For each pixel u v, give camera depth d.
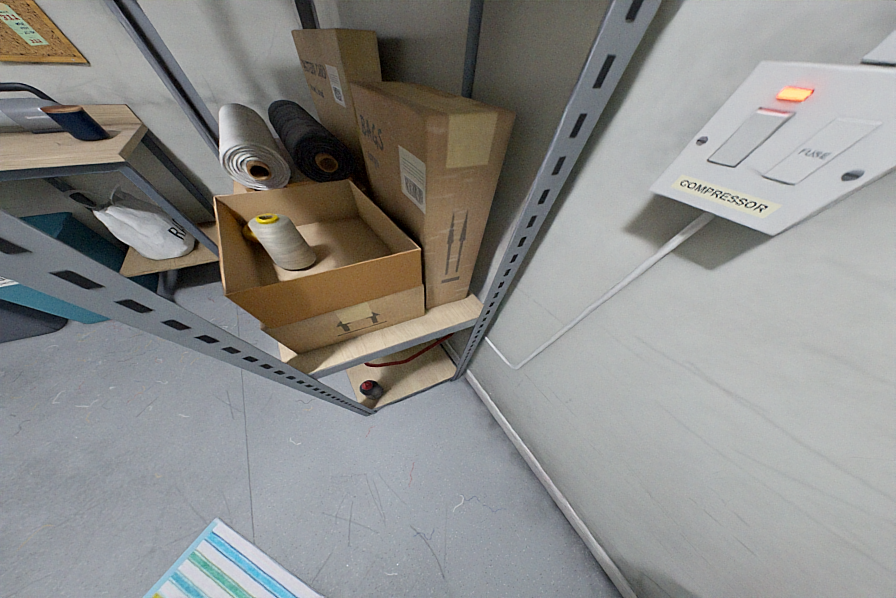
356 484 0.818
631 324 0.304
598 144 0.249
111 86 0.897
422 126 0.224
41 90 0.848
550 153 0.218
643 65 0.197
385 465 0.858
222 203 0.425
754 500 0.271
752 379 0.225
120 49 0.843
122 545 0.702
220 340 0.252
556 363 0.475
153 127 1.021
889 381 0.163
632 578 0.597
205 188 1.267
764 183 0.148
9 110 0.778
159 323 0.204
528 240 0.329
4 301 1.031
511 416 0.829
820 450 0.207
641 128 0.215
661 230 0.235
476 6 0.268
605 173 0.255
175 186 1.212
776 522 0.262
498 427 0.958
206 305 1.327
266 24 0.919
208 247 1.106
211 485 0.802
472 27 0.281
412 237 0.394
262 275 0.409
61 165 0.720
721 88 0.169
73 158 0.718
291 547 0.712
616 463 0.452
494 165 0.278
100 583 0.653
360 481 0.824
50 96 0.865
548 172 0.237
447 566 0.698
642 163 0.225
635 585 0.599
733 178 0.158
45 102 0.807
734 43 0.157
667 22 0.177
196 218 1.365
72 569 0.667
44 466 0.820
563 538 0.747
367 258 0.452
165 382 1.030
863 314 0.160
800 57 0.141
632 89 0.208
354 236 0.501
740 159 0.151
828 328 0.175
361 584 0.669
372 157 0.408
